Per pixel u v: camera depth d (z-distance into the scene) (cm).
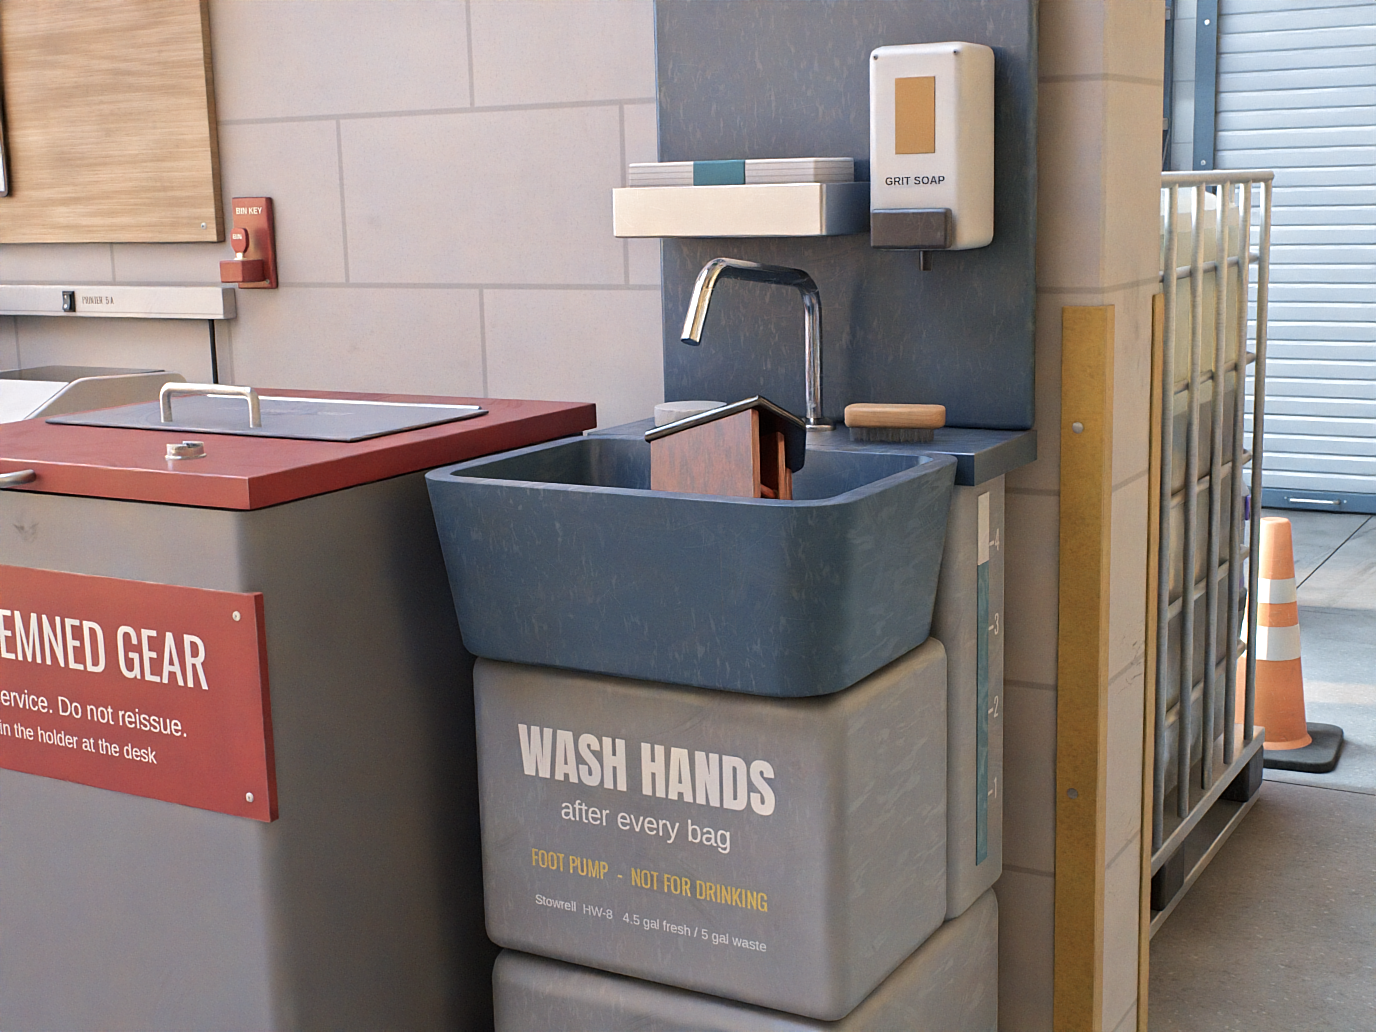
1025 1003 193.4
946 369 180.1
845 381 185.9
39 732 167.3
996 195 174.4
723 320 191.8
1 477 158.6
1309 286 592.0
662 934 160.0
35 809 169.8
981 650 174.6
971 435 175.7
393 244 218.4
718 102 187.6
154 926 164.3
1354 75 575.6
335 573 159.5
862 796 152.6
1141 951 204.3
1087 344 177.2
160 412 190.3
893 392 183.4
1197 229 265.1
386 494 164.9
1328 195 584.8
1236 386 295.0
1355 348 587.0
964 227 168.2
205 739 156.5
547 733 162.5
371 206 219.0
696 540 145.7
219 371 236.3
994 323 176.8
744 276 166.5
